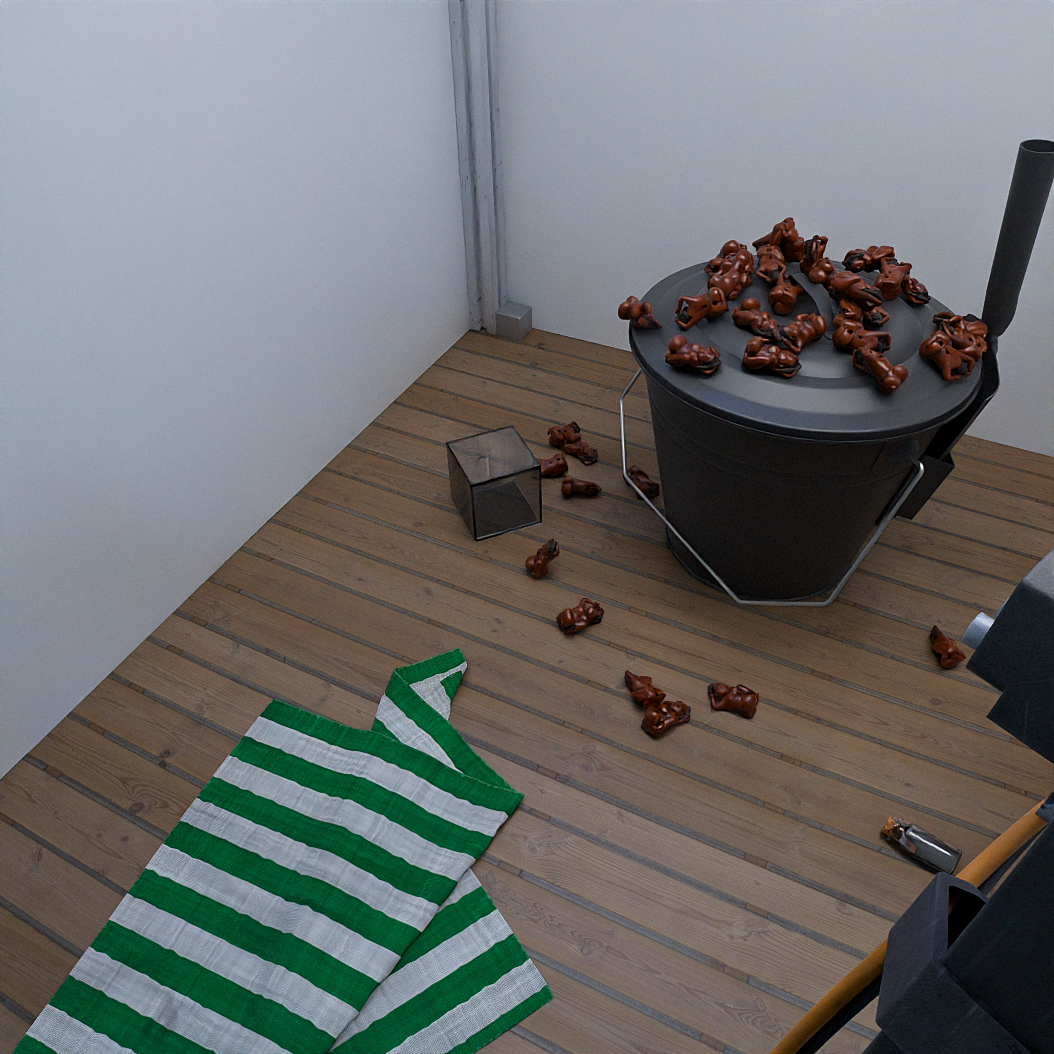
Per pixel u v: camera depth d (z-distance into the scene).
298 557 0.898
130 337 0.700
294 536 0.921
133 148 0.648
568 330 1.204
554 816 0.681
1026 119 0.806
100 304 0.664
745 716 0.746
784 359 0.658
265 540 0.917
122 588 0.773
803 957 0.597
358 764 0.705
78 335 0.654
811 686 0.768
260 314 0.832
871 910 0.620
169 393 0.756
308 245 0.865
